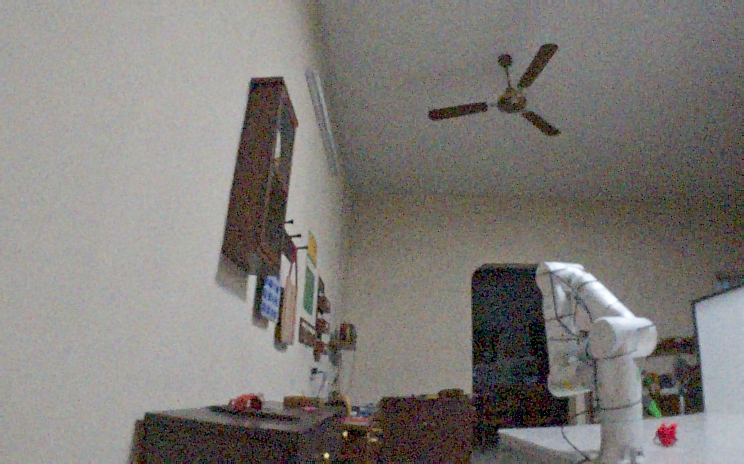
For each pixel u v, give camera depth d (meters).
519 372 7.922
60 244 0.567
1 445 0.423
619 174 4.389
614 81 2.994
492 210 5.072
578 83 3.078
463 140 4.014
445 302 4.739
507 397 5.749
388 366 4.541
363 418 2.038
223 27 1.150
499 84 3.199
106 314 0.682
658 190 4.668
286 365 2.032
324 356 3.259
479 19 2.592
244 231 1.244
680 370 4.069
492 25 2.630
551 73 3.010
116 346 0.707
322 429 1.024
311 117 2.554
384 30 2.753
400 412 4.005
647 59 2.710
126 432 0.716
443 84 3.258
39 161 0.517
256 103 1.399
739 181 4.236
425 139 4.040
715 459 0.871
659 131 3.536
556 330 1.424
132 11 0.705
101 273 0.671
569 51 2.766
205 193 1.106
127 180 0.745
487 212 5.068
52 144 0.541
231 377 1.296
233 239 1.237
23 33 0.457
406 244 4.996
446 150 4.208
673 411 4.094
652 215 4.913
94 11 0.598
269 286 1.605
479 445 5.989
